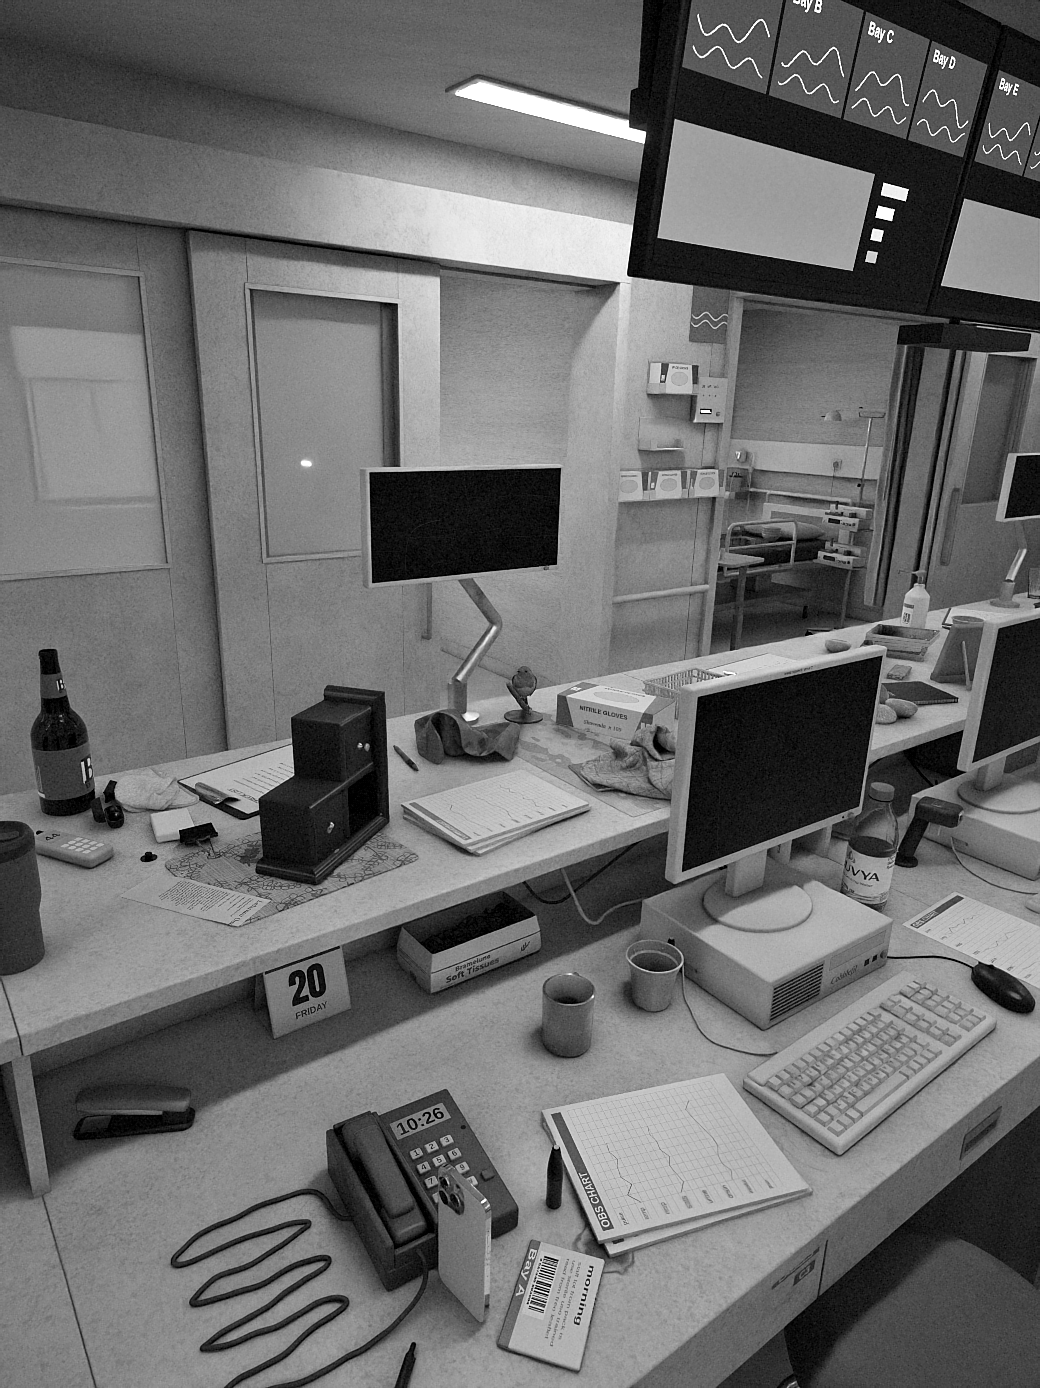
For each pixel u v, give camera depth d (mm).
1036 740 2095
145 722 3082
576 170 3554
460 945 1514
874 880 1738
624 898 1813
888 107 1861
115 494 2853
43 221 2550
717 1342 1036
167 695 3102
